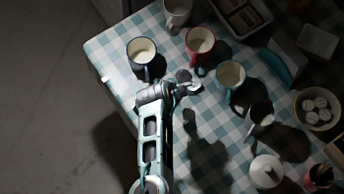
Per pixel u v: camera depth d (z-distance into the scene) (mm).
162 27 1761
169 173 1201
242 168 1610
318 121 1654
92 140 2402
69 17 2601
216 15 1765
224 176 1602
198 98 1682
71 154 2381
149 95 1290
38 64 2520
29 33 2572
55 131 2415
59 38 2564
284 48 1599
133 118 1660
